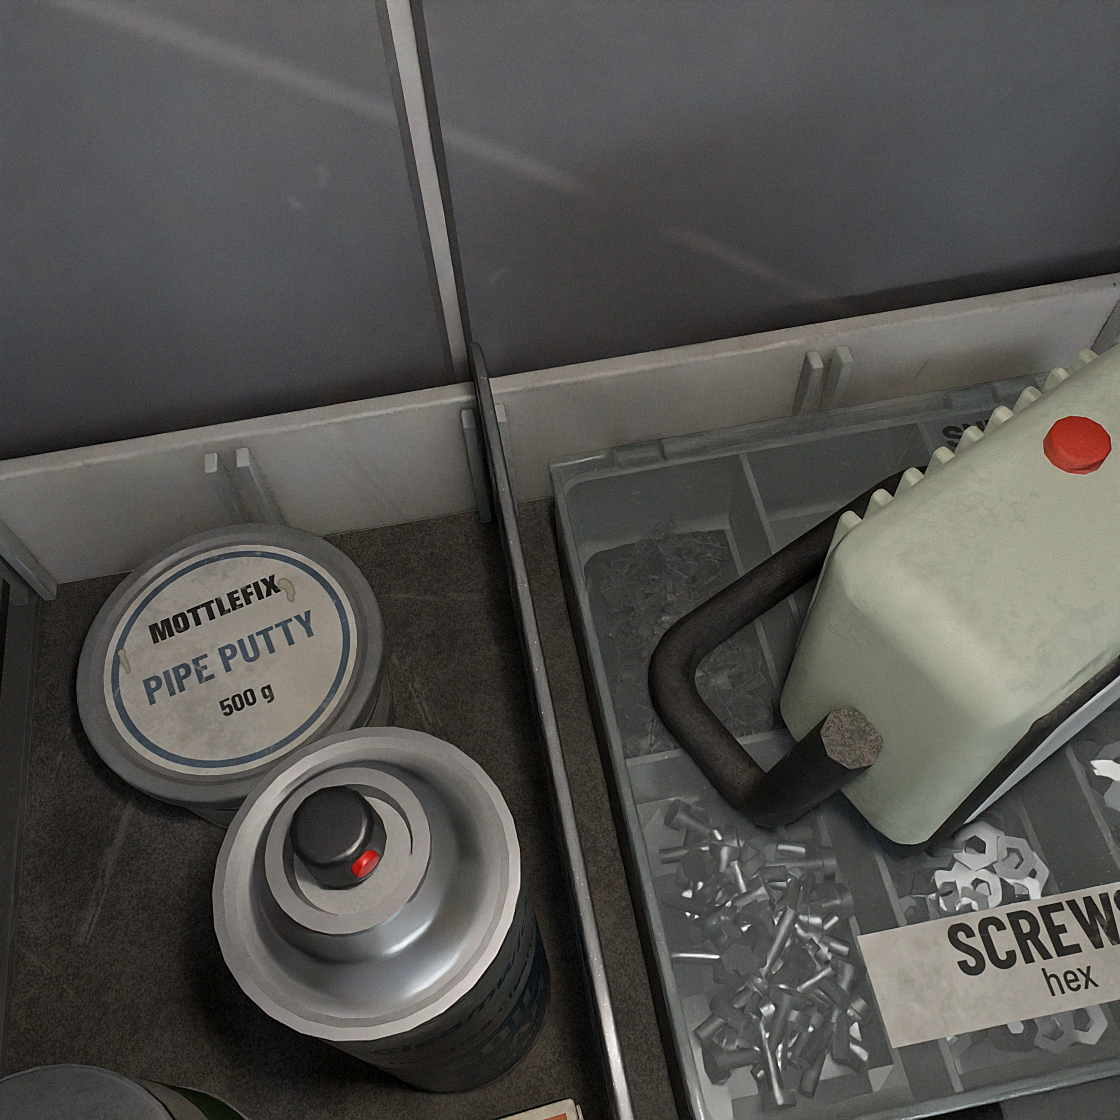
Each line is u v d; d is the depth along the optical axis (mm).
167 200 317
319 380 410
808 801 274
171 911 382
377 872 213
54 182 303
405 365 412
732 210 368
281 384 408
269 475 419
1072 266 438
